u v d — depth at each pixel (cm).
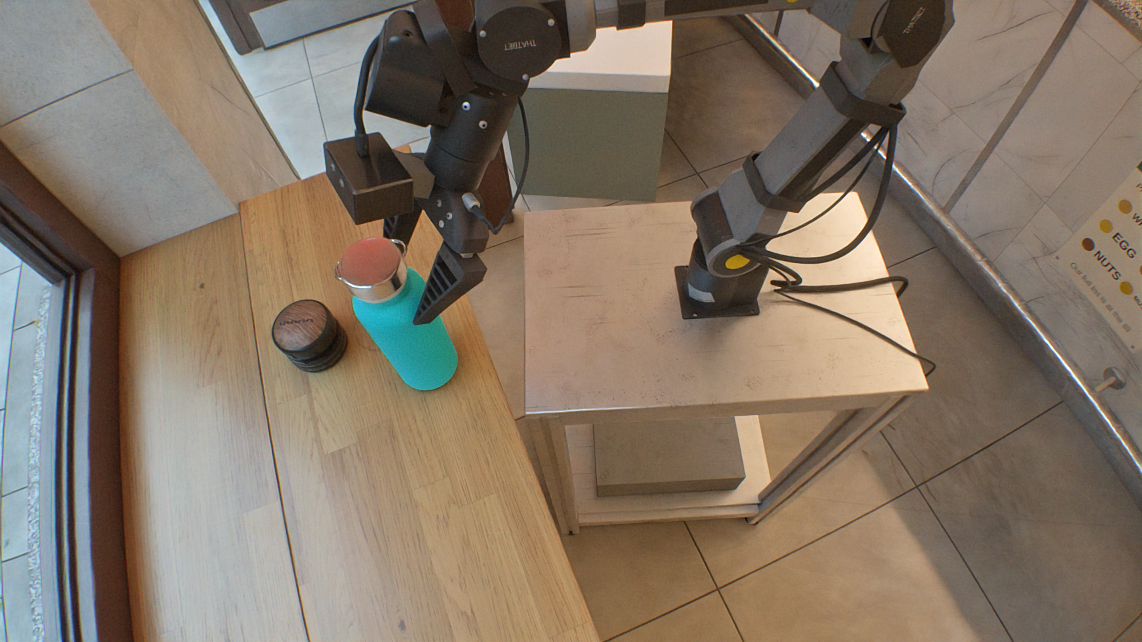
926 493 136.6
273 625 55.7
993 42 129.0
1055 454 138.3
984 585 124.6
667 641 124.7
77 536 55.6
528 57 39.0
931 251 171.9
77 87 60.8
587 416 69.4
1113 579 121.0
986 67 133.6
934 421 145.5
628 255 77.8
